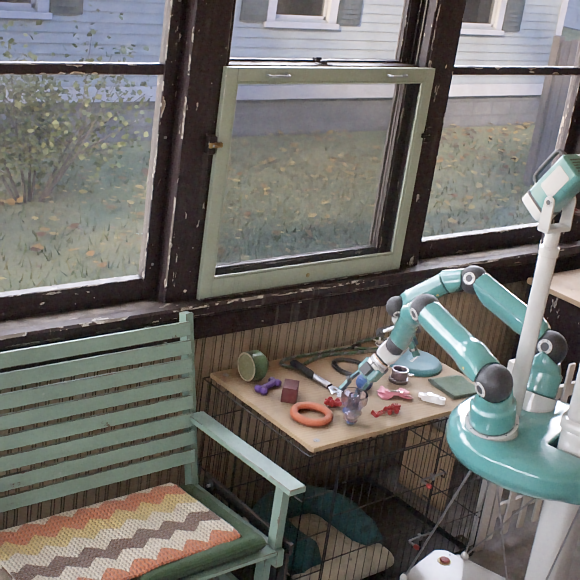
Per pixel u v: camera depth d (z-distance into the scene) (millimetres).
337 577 3705
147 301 3638
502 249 4741
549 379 3418
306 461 4383
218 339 3855
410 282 4348
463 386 3976
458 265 4461
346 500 4110
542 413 3412
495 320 4849
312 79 3682
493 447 3169
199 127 3489
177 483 3974
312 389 3800
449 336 3243
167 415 3828
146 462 3451
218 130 3518
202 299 3699
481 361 3160
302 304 4029
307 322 4111
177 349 3483
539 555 3328
